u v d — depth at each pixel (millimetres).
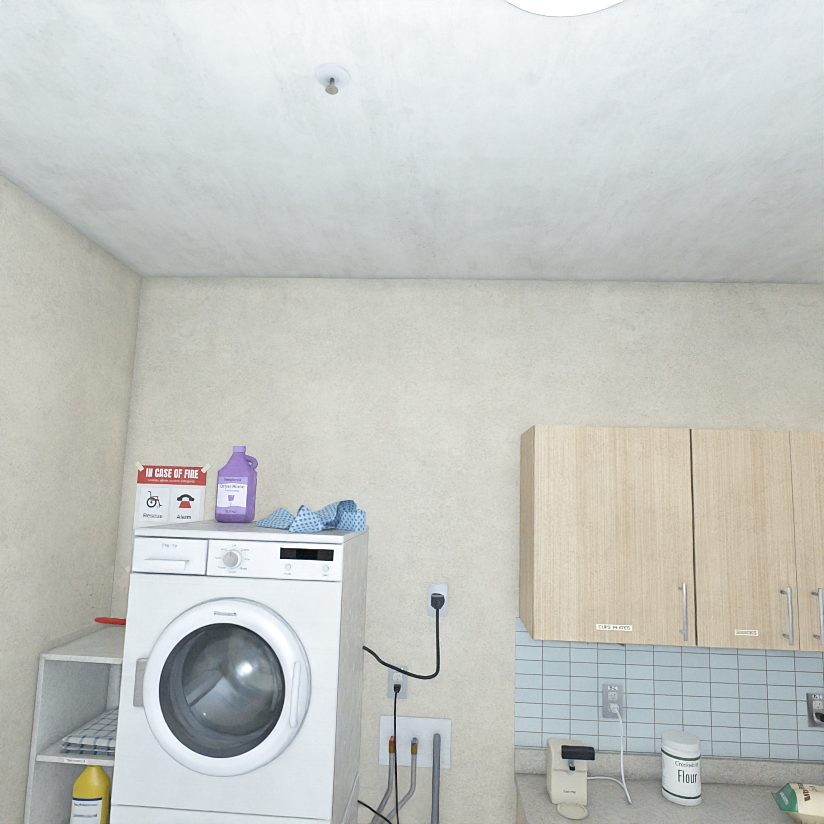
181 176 1595
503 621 2122
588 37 1067
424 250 2036
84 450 2022
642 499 1822
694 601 1788
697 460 1828
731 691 2046
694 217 1733
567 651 2095
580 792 1832
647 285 2256
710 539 1794
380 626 2144
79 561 2007
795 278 2173
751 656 2057
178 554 1596
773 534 1786
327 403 2265
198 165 1537
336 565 1568
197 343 2327
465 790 2054
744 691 2044
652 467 1833
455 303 2289
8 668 1682
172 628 1531
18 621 1719
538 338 2253
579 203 1675
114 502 2216
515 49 1102
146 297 2365
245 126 1365
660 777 2006
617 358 2225
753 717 2031
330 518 1806
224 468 2018
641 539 1806
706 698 2048
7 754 1682
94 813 1835
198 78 1207
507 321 2268
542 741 2060
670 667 2068
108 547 2182
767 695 2038
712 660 2063
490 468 2198
